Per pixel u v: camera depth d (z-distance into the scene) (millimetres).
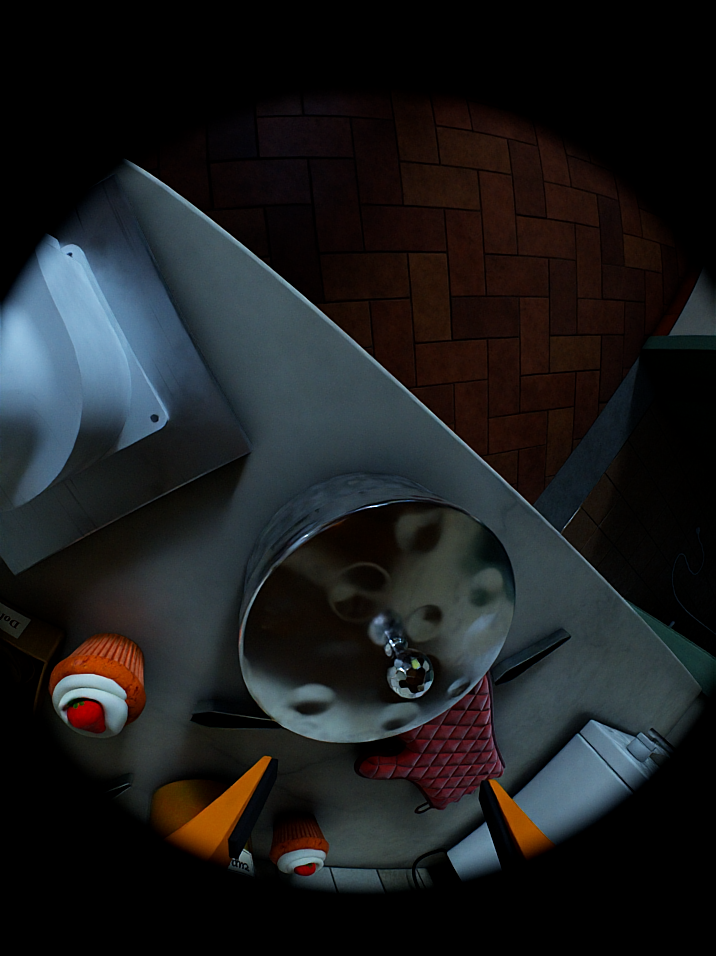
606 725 559
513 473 1446
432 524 222
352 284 1076
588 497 1611
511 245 1175
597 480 1599
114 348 192
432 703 267
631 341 1441
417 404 292
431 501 220
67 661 224
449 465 317
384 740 397
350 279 1070
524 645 417
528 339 1297
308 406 268
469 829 538
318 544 204
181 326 216
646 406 1570
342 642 223
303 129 901
